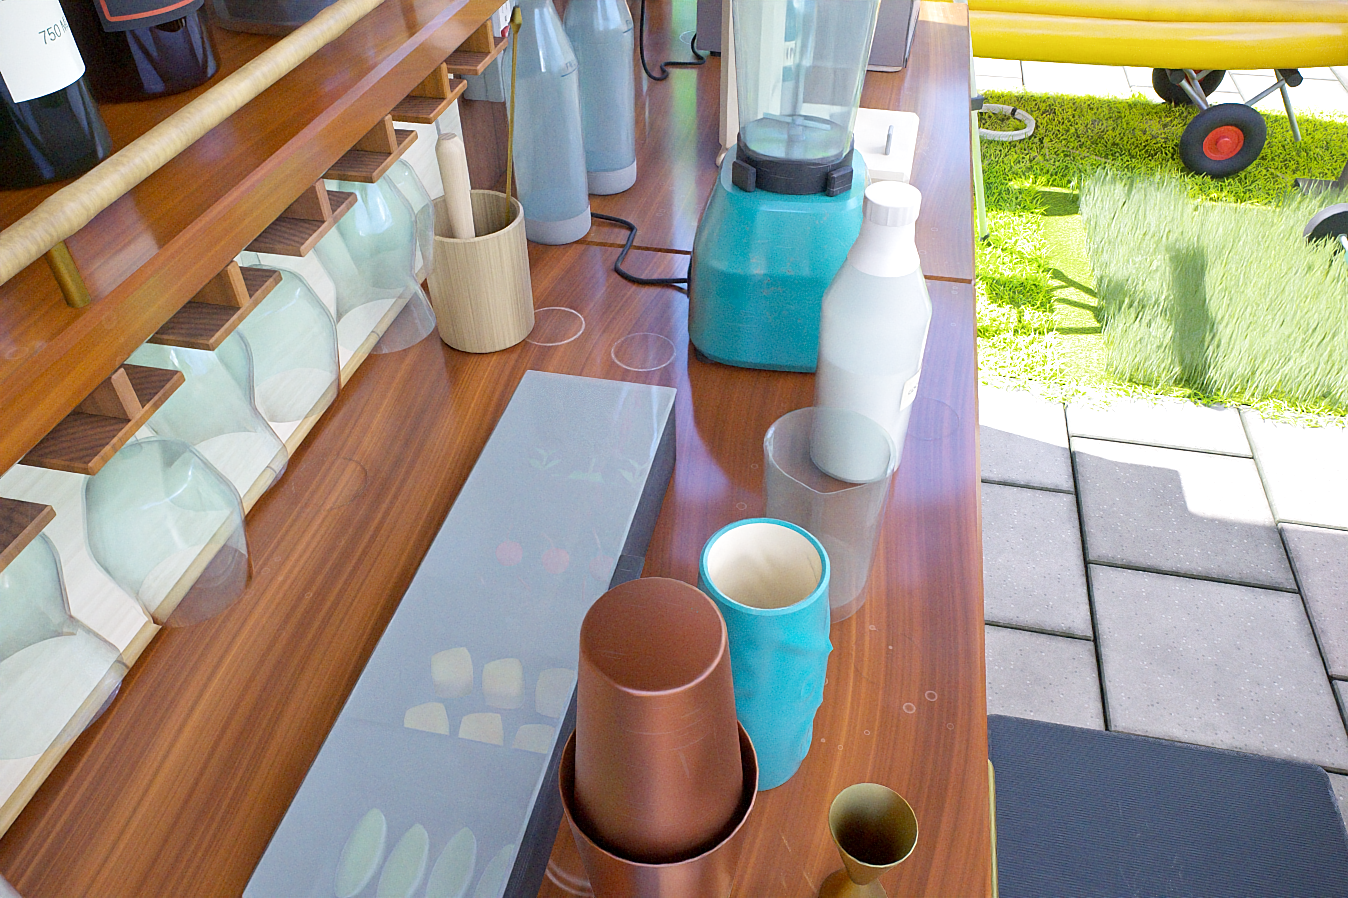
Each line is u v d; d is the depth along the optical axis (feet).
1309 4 9.506
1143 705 5.694
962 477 2.803
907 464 2.846
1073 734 5.536
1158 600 6.274
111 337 1.261
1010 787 5.298
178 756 2.162
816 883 1.936
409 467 2.860
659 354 3.264
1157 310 8.343
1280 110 11.959
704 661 1.236
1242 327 8.131
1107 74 12.872
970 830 2.014
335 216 1.768
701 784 1.337
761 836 2.009
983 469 7.212
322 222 1.743
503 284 3.126
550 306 3.487
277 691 2.286
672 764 1.287
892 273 2.377
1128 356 7.923
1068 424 7.610
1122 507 6.905
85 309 1.237
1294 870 4.943
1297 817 5.153
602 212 4.002
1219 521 6.792
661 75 5.102
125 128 1.649
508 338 3.260
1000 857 5.010
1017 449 7.373
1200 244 9.003
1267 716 5.630
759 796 2.075
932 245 3.776
